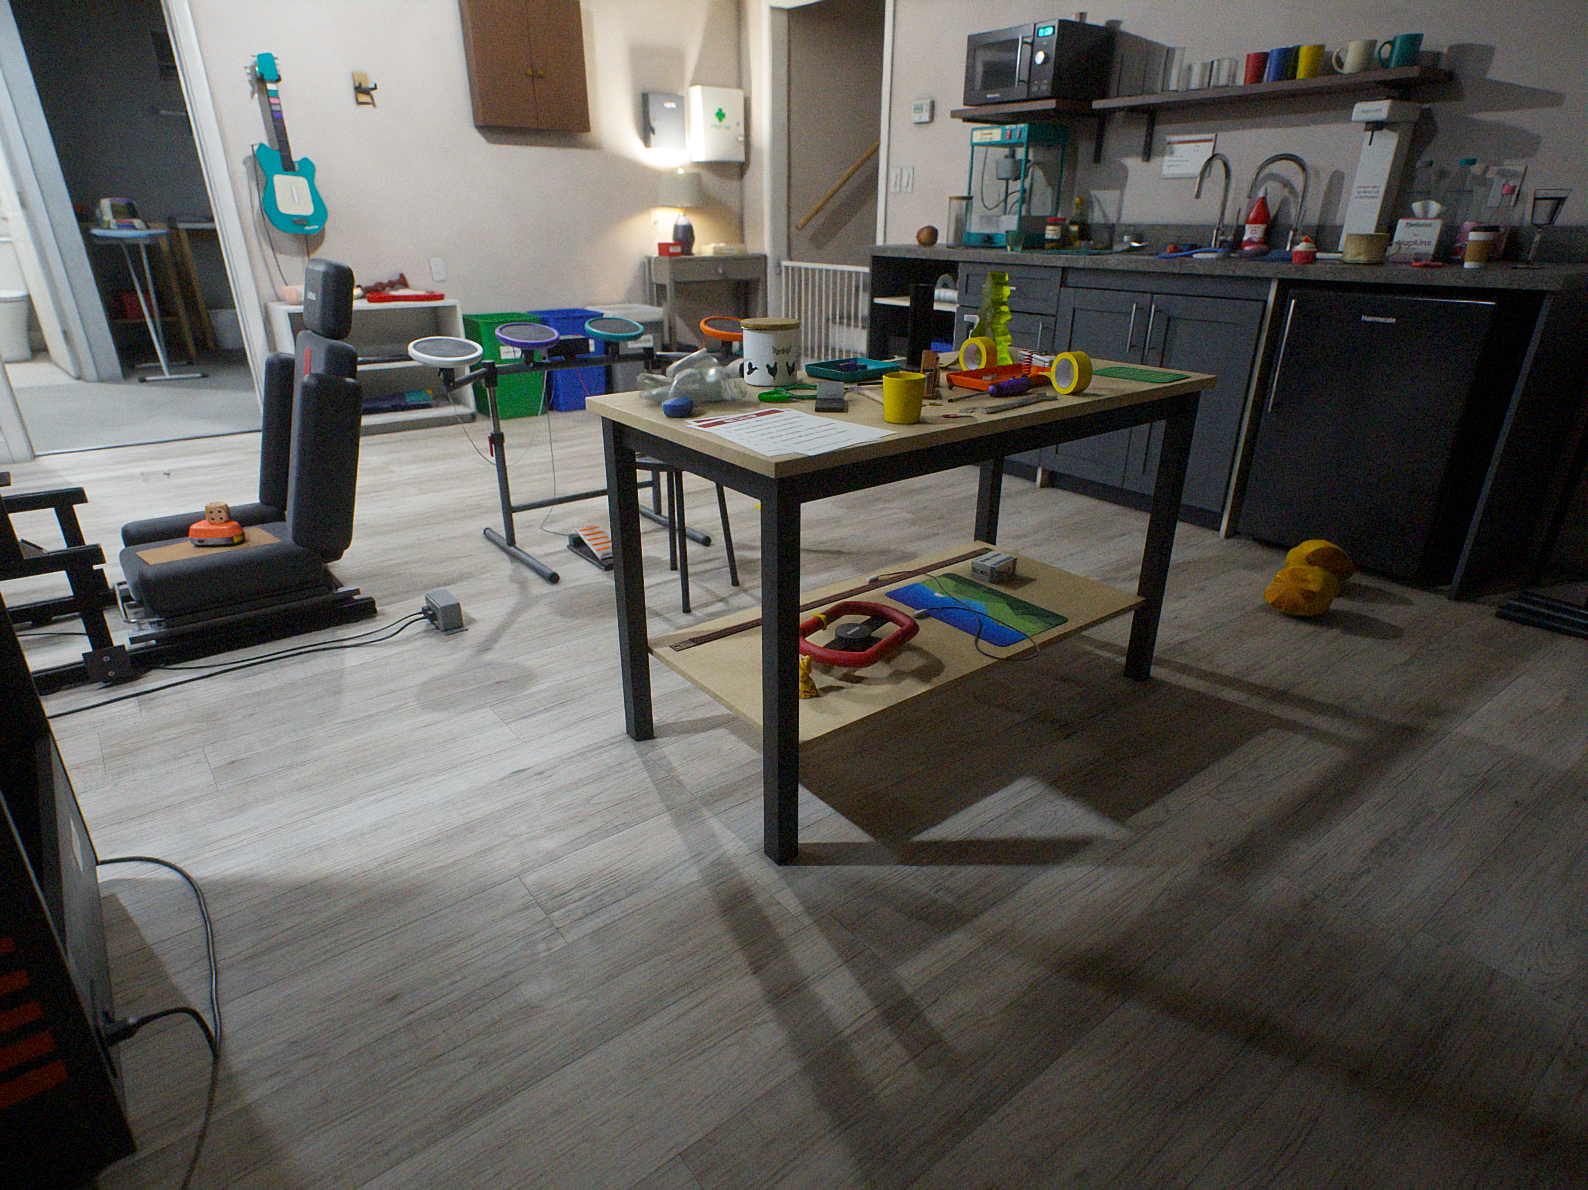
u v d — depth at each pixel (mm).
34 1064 999
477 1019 1314
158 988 1370
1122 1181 1106
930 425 1527
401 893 1552
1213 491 3206
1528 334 2698
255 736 2006
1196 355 3147
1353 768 1917
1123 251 3577
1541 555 2819
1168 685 2241
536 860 1629
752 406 1664
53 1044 1004
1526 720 2105
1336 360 2806
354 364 2433
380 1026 1304
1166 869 1619
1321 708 2145
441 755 1938
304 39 4219
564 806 1775
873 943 1450
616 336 2942
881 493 3735
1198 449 3221
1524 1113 1201
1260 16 3294
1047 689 2218
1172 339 3200
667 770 1889
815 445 1388
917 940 1457
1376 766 1925
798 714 1526
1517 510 2840
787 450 1361
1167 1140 1154
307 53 4241
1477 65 2867
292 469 2676
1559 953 1454
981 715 2102
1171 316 3176
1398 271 2612
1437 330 2590
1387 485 2778
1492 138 2877
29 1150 1025
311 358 2491
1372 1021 1326
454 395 4997
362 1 4308
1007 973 1396
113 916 1506
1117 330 3355
